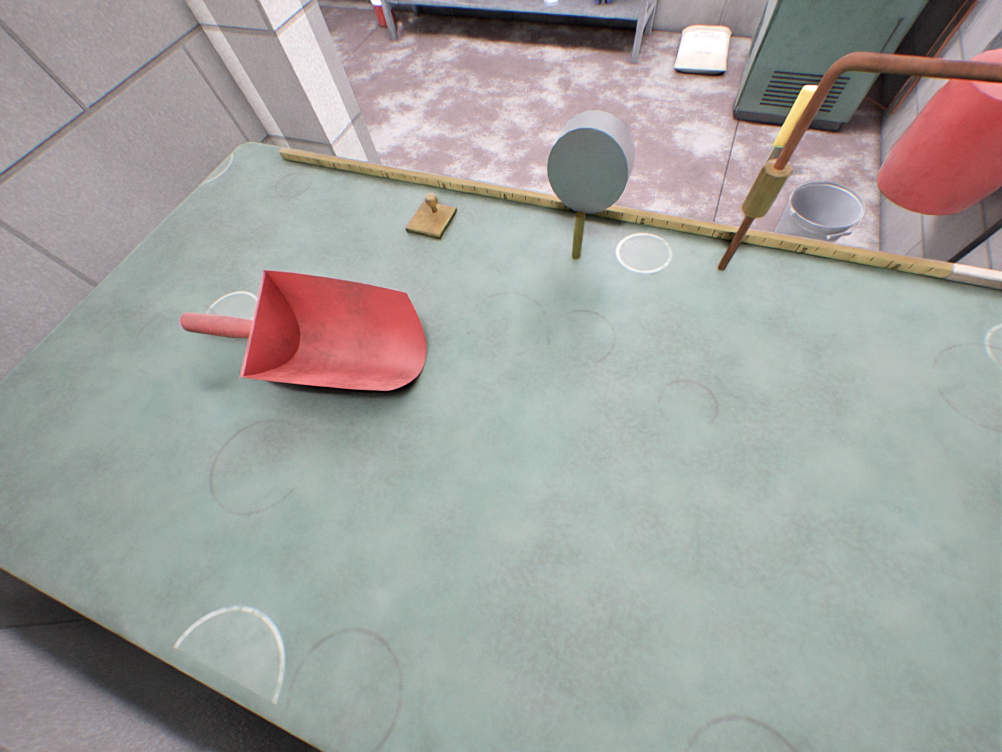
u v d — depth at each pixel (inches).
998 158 40.74
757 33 85.04
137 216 30.44
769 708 11.17
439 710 11.77
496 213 20.75
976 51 58.96
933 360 15.26
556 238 19.63
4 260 24.80
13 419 17.57
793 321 16.51
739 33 99.02
